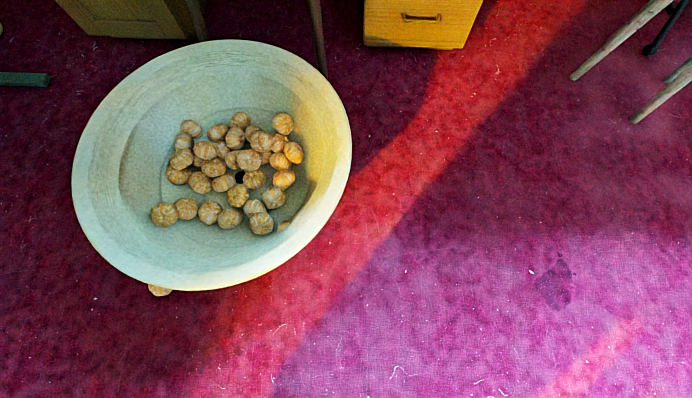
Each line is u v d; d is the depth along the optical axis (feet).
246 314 2.604
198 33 2.937
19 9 3.691
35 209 2.884
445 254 2.789
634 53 3.574
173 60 2.672
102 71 3.408
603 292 2.695
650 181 3.047
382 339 2.553
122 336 2.539
